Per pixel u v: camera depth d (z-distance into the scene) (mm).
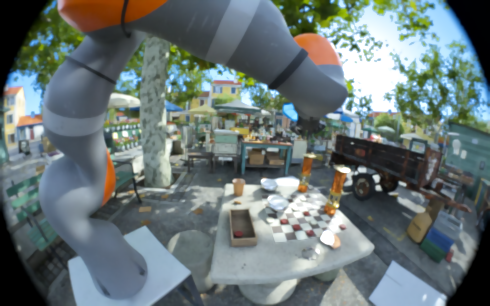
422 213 814
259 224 598
